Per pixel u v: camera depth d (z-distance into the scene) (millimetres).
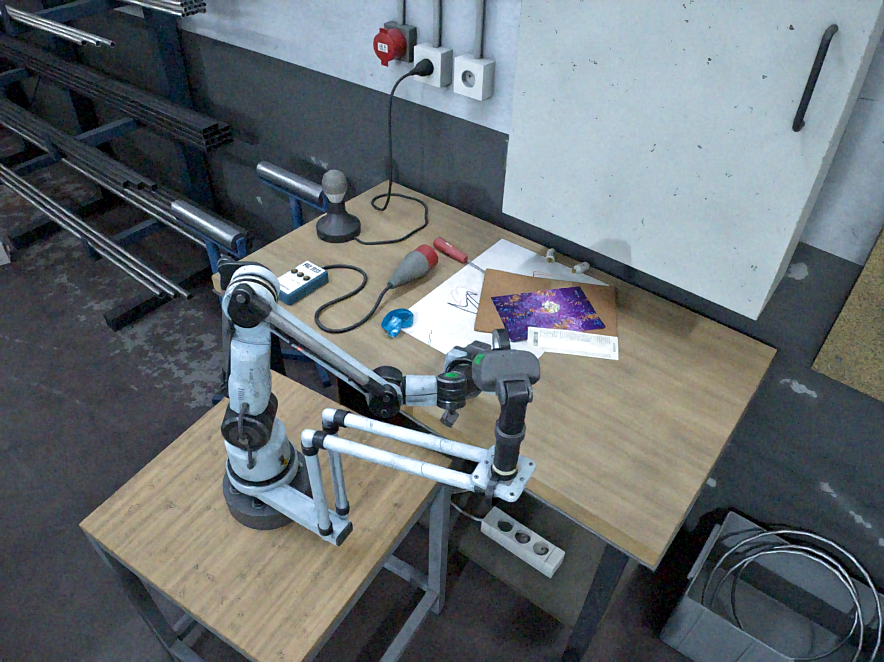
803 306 1251
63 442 2020
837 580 1503
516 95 1204
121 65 2479
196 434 1261
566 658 1439
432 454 1243
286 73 1877
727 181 1033
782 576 1615
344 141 1873
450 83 1523
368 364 1250
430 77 1494
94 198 3068
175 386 2225
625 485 1052
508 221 1636
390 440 1266
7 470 1926
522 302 1399
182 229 2299
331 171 1492
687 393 1213
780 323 1302
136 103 2056
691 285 1178
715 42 931
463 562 1760
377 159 1824
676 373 1254
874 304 1136
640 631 1618
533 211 1325
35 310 2513
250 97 2049
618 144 1125
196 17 2010
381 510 1145
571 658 1424
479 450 781
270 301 840
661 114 1045
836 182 1092
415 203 1713
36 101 3263
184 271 2631
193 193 2446
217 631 971
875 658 1467
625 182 1155
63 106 3059
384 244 1563
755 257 1069
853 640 1564
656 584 1718
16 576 1664
